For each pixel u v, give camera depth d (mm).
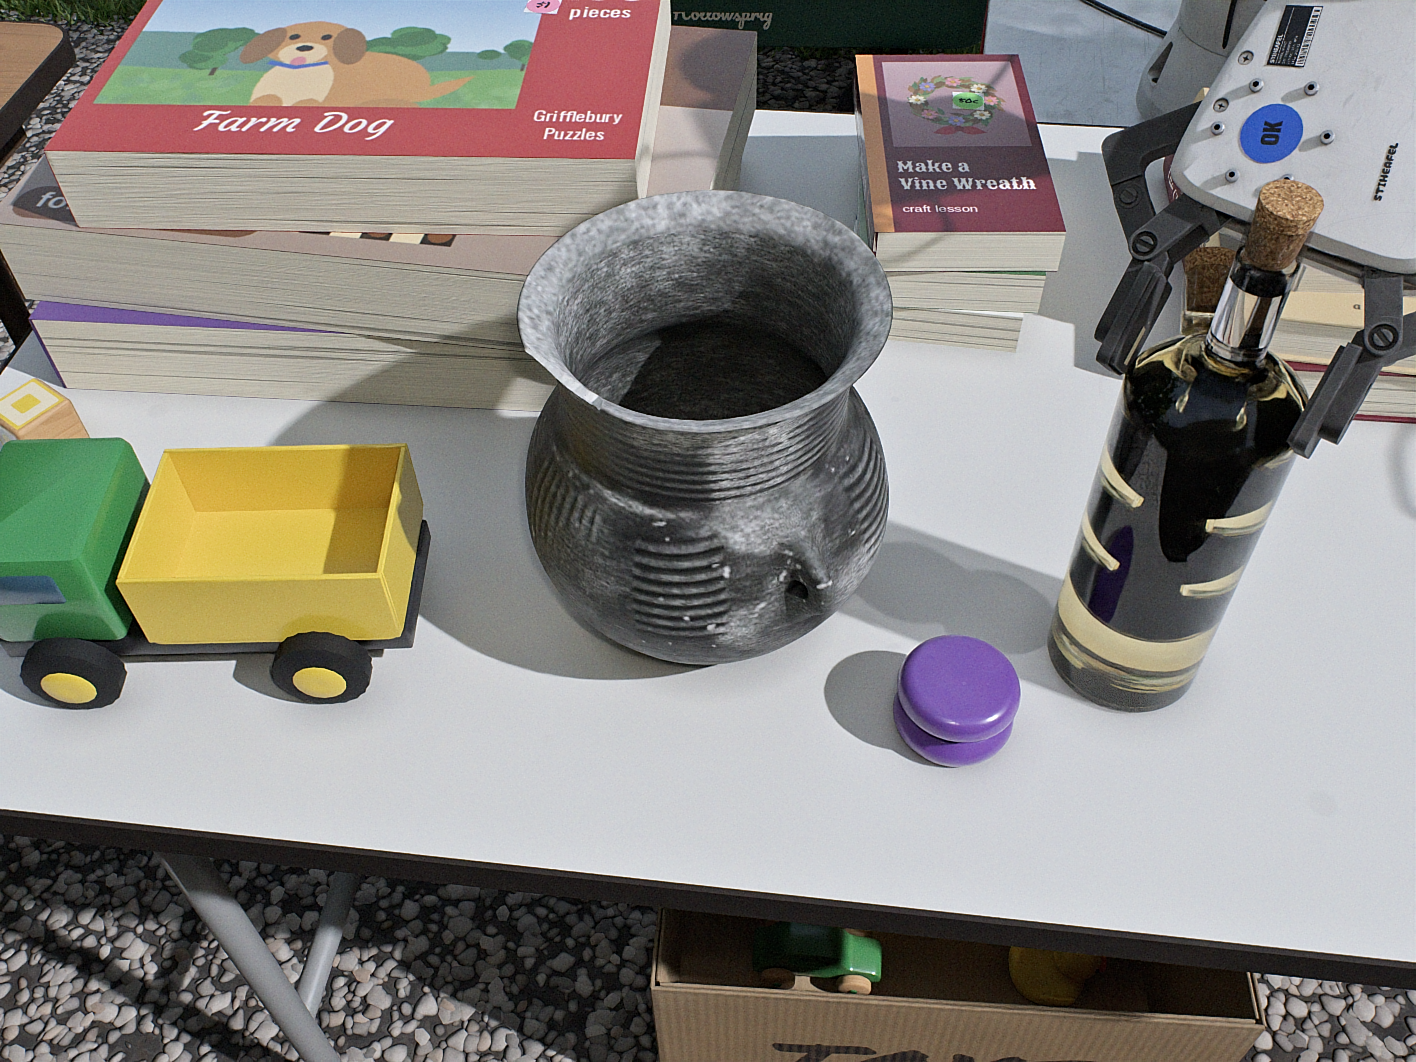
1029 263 726
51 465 587
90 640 598
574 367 552
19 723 608
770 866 553
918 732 578
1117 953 541
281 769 589
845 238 537
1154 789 574
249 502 636
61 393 758
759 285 573
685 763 587
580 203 660
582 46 712
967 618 638
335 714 608
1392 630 629
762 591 533
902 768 583
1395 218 440
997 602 644
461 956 1298
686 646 551
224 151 650
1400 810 565
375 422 737
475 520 687
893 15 2007
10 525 563
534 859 557
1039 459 709
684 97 764
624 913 1325
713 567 525
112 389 758
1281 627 631
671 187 703
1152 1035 983
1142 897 541
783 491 523
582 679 618
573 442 537
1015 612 640
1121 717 599
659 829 566
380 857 560
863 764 585
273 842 565
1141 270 484
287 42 721
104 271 706
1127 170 498
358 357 721
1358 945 526
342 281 681
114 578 581
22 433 690
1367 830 559
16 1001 1275
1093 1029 981
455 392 735
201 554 623
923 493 694
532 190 656
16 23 1053
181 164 656
